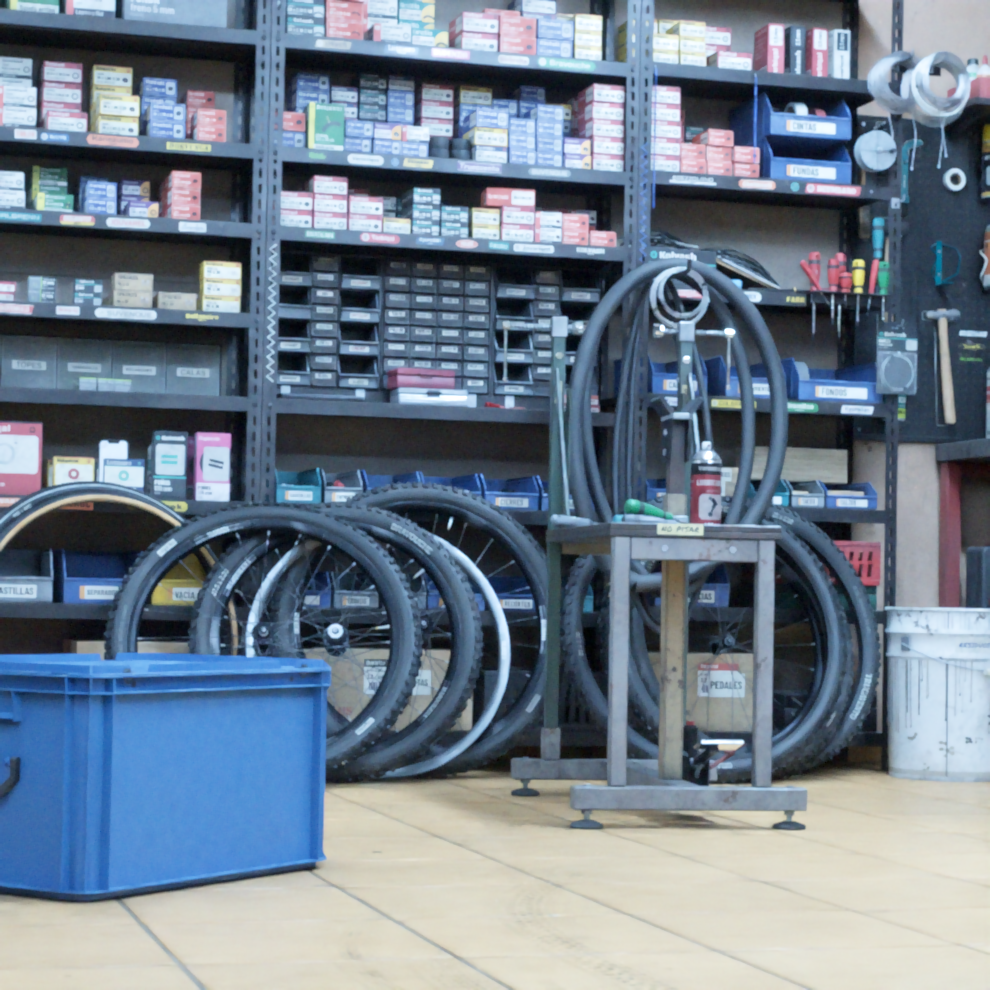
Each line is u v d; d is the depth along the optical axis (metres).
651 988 2.667
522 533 5.774
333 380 5.970
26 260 5.882
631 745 5.566
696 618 6.020
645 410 5.996
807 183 6.146
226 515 5.549
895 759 5.936
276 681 3.661
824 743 5.811
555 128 5.986
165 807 3.431
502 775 5.746
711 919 3.248
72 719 3.303
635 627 5.763
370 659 5.788
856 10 6.517
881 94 6.184
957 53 6.632
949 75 6.623
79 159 5.911
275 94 6.073
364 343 5.939
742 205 6.428
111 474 5.641
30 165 5.892
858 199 6.337
